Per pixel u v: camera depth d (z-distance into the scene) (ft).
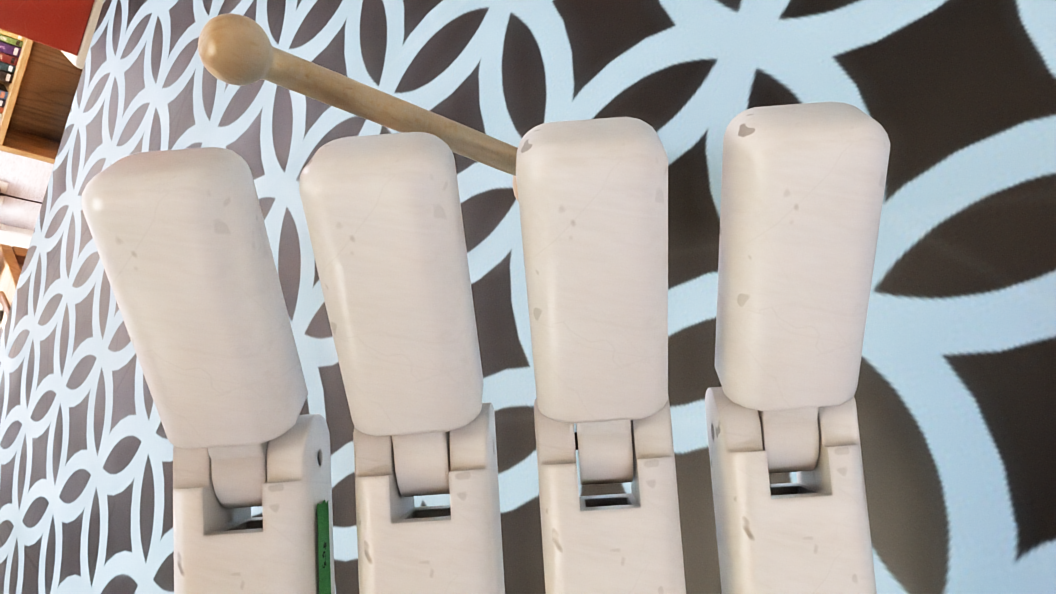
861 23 0.572
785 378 0.264
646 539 0.274
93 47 1.973
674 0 0.697
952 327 0.496
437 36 0.941
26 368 1.911
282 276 1.106
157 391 0.264
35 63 8.846
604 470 0.286
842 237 0.240
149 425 1.340
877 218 0.241
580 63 0.765
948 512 0.480
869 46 0.565
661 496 0.276
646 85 0.703
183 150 0.254
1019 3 0.500
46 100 9.055
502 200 0.811
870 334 0.530
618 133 0.237
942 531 0.481
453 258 0.248
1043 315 0.463
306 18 1.187
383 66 1.013
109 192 0.232
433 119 0.564
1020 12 0.499
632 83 0.715
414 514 0.307
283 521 0.278
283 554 0.277
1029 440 0.457
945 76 0.524
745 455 0.277
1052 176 0.472
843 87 0.573
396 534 0.276
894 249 0.529
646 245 0.241
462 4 0.916
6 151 8.286
